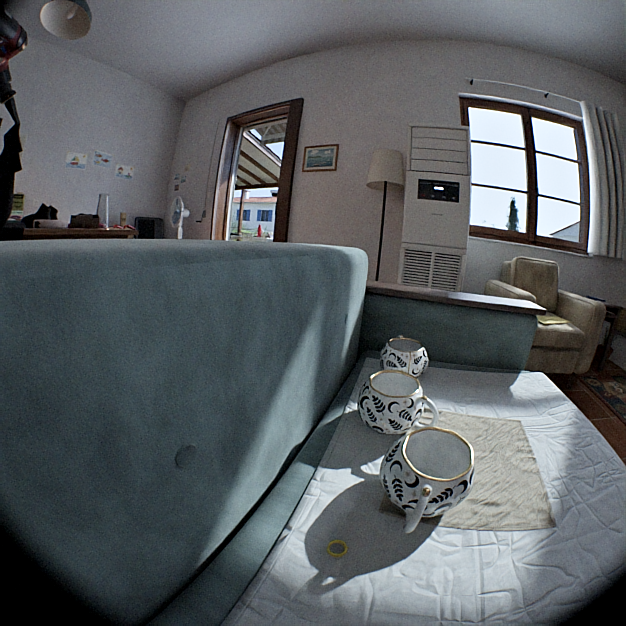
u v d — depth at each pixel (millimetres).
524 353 555
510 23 967
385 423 306
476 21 1118
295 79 2110
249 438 199
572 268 1329
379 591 75
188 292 134
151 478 85
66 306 60
